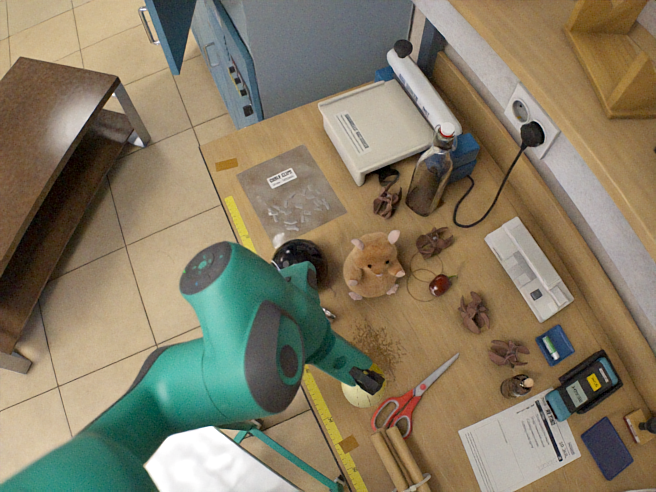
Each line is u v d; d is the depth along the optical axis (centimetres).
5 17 258.2
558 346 85.0
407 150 94.3
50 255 170.3
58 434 157.4
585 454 76.6
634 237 59.9
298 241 85.8
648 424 72.0
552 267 85.7
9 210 147.2
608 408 79.9
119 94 176.1
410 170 101.8
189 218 194.3
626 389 81.2
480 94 102.1
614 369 80.1
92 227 193.1
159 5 84.8
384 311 89.1
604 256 83.3
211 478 78.5
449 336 86.9
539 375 83.2
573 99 47.3
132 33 243.3
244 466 79.5
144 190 200.1
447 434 79.5
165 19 89.0
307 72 114.7
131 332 174.3
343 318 88.7
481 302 83.2
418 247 93.6
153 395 43.6
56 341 172.5
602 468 74.3
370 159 94.4
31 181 151.8
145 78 227.8
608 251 66.5
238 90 136.1
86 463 23.8
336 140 100.2
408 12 110.0
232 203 99.0
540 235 95.1
